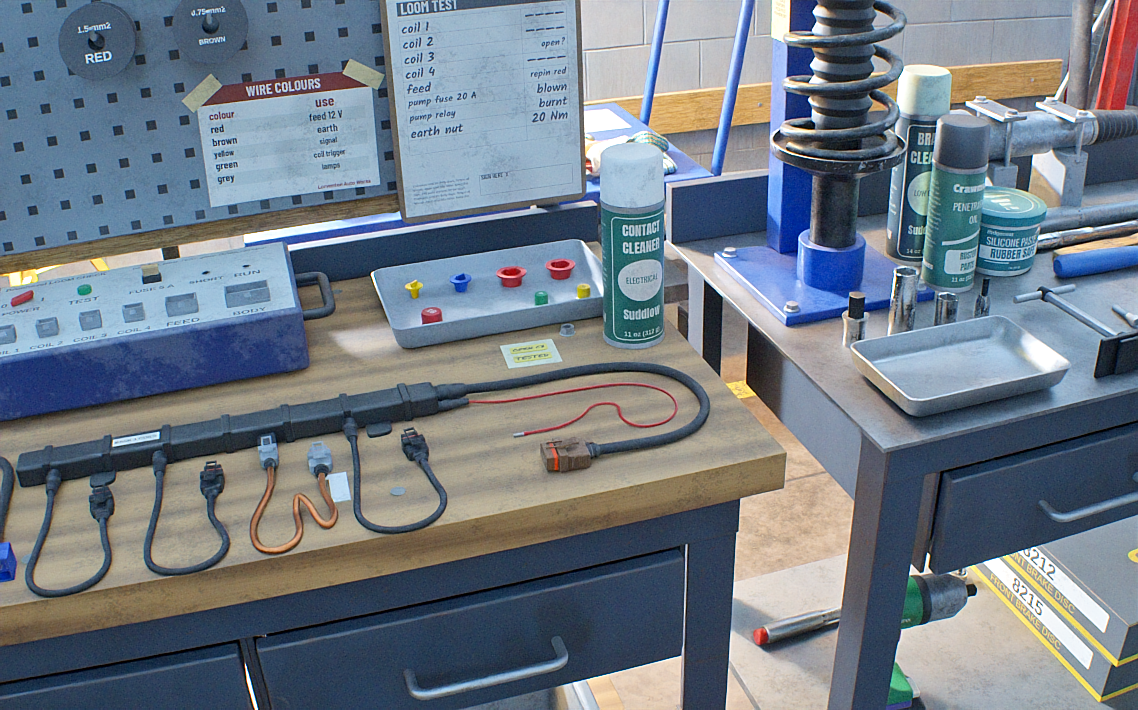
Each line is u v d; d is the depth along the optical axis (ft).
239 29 3.721
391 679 3.277
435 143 4.226
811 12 4.193
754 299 4.344
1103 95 11.991
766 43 12.496
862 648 3.942
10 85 3.755
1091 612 4.904
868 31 3.879
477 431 3.429
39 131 3.860
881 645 3.969
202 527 3.022
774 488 3.313
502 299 4.242
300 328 3.702
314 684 3.201
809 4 4.175
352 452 3.300
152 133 3.997
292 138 4.166
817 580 5.852
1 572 2.834
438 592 3.234
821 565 5.961
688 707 3.797
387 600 3.192
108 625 2.838
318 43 4.042
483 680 3.232
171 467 3.296
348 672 3.218
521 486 3.160
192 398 3.668
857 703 4.080
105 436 3.315
